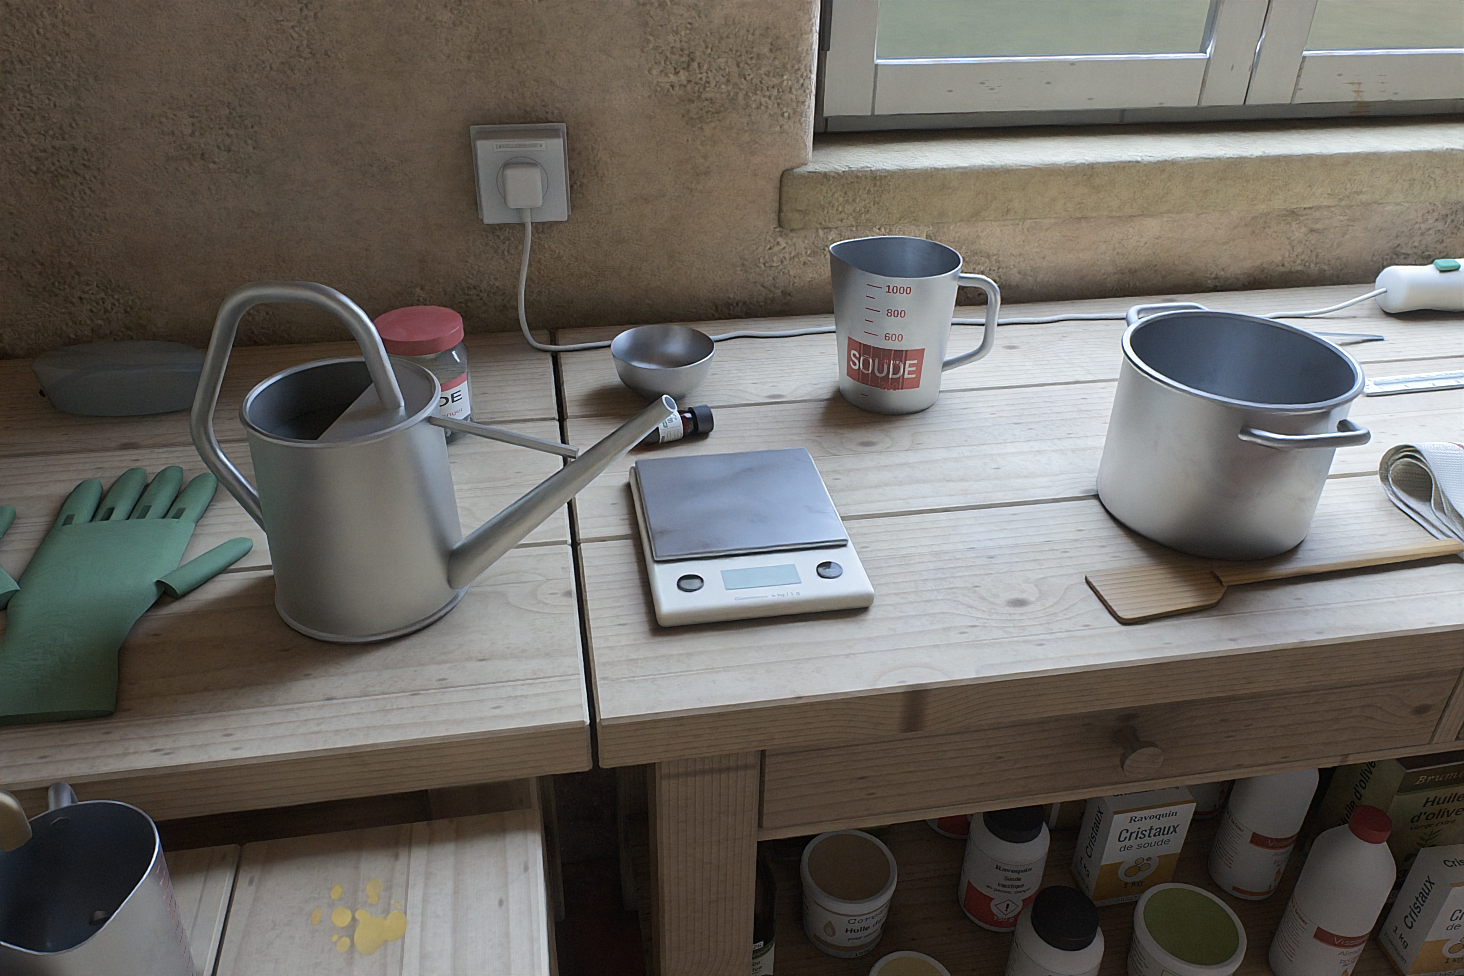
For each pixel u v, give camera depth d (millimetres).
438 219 1184
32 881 604
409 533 773
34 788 684
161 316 1187
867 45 1262
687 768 805
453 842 727
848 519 945
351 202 1162
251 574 862
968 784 878
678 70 1160
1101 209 1308
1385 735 938
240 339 1223
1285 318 1311
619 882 1676
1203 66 1344
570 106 1145
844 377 1110
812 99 1204
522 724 732
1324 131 1395
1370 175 1348
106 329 1188
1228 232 1372
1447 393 1157
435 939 667
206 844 778
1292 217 1383
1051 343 1241
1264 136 1370
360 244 1188
